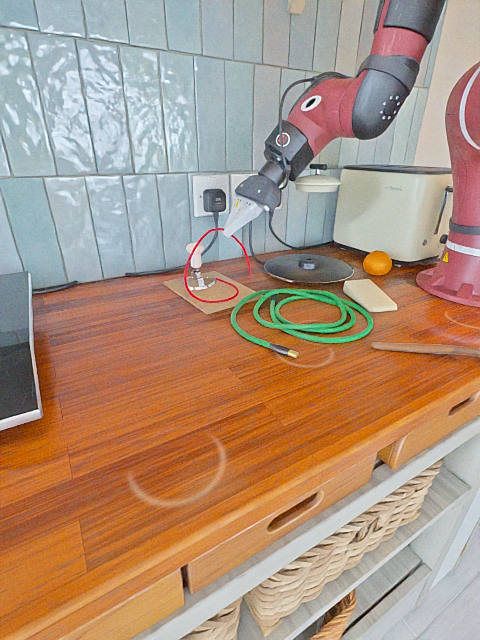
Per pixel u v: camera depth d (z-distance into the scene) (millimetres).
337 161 905
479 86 467
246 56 686
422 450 482
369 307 582
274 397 384
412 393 393
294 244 943
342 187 870
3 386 321
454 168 612
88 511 263
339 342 491
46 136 575
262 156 790
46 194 609
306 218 931
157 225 729
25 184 586
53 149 586
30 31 517
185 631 327
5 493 275
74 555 234
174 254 775
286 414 360
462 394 409
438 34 909
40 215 614
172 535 247
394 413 363
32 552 236
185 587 333
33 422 346
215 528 254
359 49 808
